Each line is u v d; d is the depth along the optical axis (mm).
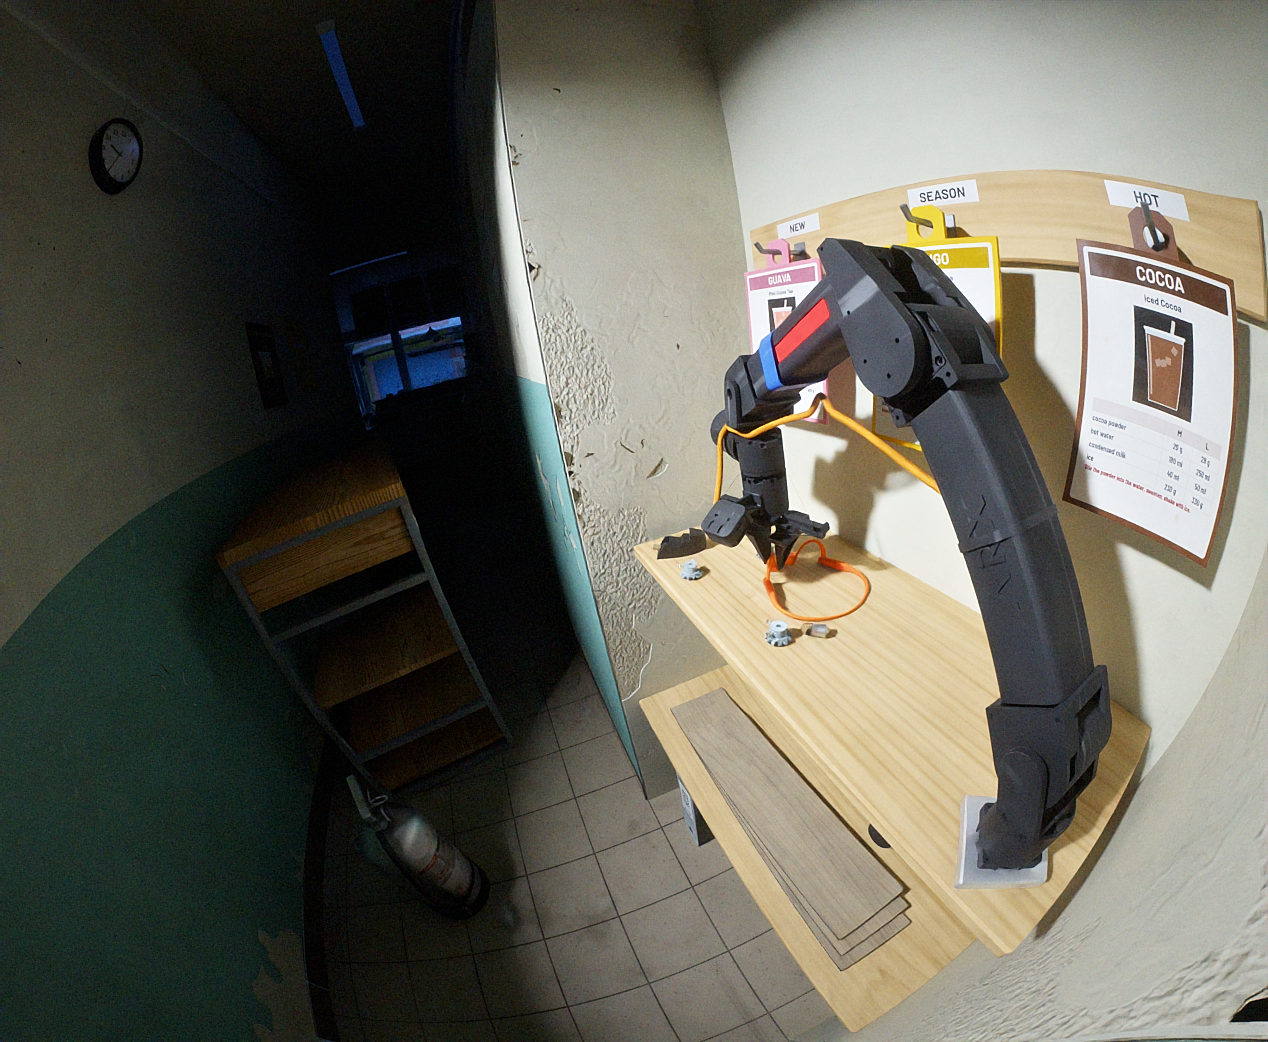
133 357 548
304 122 1089
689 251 613
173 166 413
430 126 1728
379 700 1246
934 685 361
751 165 537
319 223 2146
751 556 646
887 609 480
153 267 543
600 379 644
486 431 3928
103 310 355
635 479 729
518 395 1121
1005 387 335
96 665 337
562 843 1004
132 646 486
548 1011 556
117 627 447
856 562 584
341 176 1895
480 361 3711
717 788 698
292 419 1692
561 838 1019
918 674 379
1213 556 135
